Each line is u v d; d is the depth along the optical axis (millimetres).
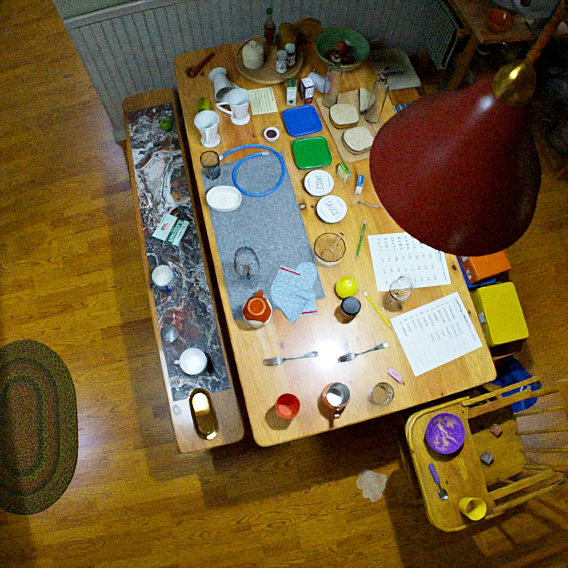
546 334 2320
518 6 1809
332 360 1531
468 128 570
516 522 2023
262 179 1733
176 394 1781
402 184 666
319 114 1835
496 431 1602
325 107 1828
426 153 627
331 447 2150
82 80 2833
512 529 2013
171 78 2325
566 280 2417
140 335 2311
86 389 2222
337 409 1400
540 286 2405
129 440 2149
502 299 1707
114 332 2314
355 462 2127
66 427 2153
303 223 1678
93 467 2104
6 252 2448
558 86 2745
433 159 620
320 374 1516
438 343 1548
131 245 2462
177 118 2186
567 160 2626
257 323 1476
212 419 1754
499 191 606
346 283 1528
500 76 511
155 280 1886
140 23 1926
